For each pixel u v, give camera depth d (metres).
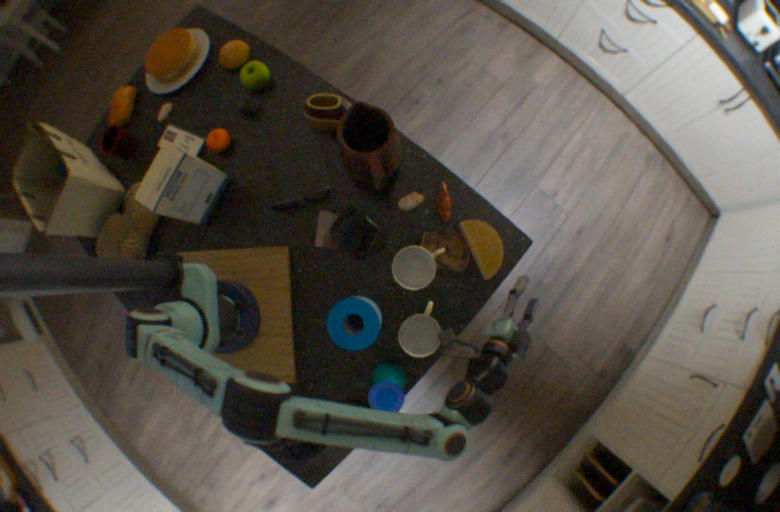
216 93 0.759
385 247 0.749
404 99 1.670
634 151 1.656
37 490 0.796
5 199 1.699
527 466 1.638
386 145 0.579
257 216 0.753
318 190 0.701
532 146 1.661
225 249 0.753
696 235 1.645
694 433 0.904
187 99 0.760
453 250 0.748
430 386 1.650
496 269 0.720
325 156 0.753
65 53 1.712
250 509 1.647
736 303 1.068
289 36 1.682
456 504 1.638
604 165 1.656
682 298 1.472
